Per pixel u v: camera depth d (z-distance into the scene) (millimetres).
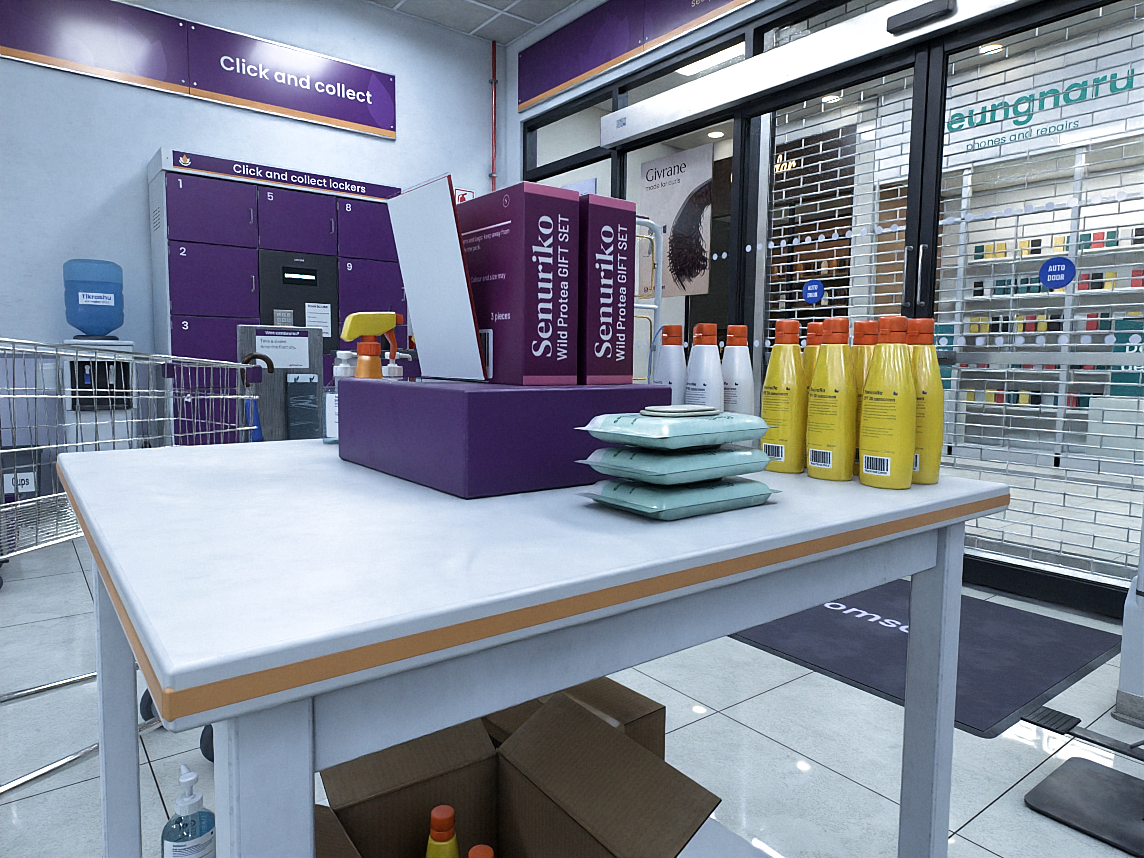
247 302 4211
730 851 1035
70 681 1645
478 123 5581
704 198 4232
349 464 861
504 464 674
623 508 611
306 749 367
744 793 1543
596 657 494
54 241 4049
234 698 314
